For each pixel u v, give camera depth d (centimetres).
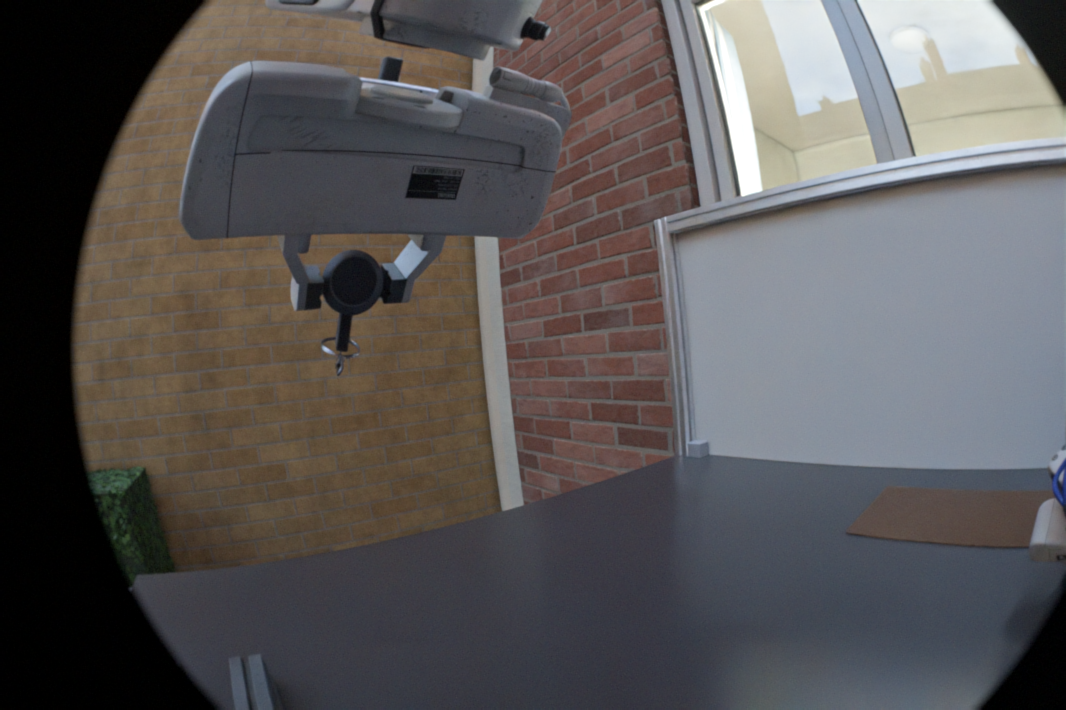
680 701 31.2
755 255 103.7
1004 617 26.2
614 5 138.1
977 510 50.9
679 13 125.3
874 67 84.2
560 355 173.3
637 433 148.5
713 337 114.5
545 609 50.0
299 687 29.0
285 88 12.3
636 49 133.7
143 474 99.6
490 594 54.0
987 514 48.4
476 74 209.9
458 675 36.1
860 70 88.8
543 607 50.5
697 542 65.8
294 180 15.8
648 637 42.4
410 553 66.8
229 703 22.3
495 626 46.1
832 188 83.6
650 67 130.8
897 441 80.8
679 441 120.1
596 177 152.6
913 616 34.0
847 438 89.6
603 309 155.6
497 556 66.3
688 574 55.9
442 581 57.5
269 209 15.6
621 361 151.2
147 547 82.0
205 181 12.5
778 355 101.5
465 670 37.1
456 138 20.3
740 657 36.3
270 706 21.3
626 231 145.4
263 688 23.3
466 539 73.3
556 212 169.5
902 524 55.6
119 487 77.3
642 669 36.8
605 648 41.1
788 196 91.5
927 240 73.1
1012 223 58.1
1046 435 54.7
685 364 119.7
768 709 27.7
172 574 43.3
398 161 18.8
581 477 170.0
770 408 103.8
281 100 12.7
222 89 10.6
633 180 141.4
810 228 92.6
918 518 55.7
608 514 82.4
